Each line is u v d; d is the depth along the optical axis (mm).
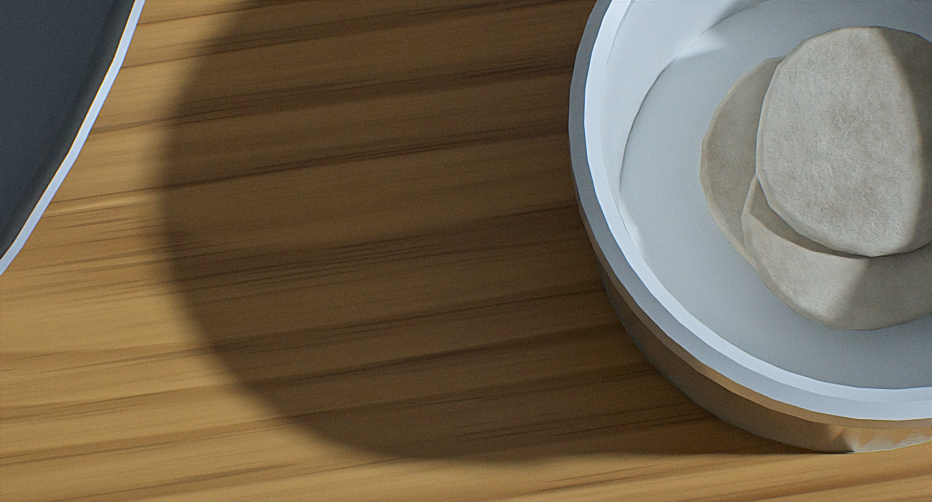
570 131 386
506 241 430
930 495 417
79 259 430
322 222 431
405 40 440
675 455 420
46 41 438
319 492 419
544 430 421
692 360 380
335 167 434
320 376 424
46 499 420
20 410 424
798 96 412
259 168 434
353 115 436
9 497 420
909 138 409
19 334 427
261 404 423
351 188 433
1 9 439
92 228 432
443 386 424
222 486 420
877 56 413
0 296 429
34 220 409
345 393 423
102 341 427
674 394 422
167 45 440
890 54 413
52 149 430
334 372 424
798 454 419
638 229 423
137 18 418
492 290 428
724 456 420
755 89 421
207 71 439
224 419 423
